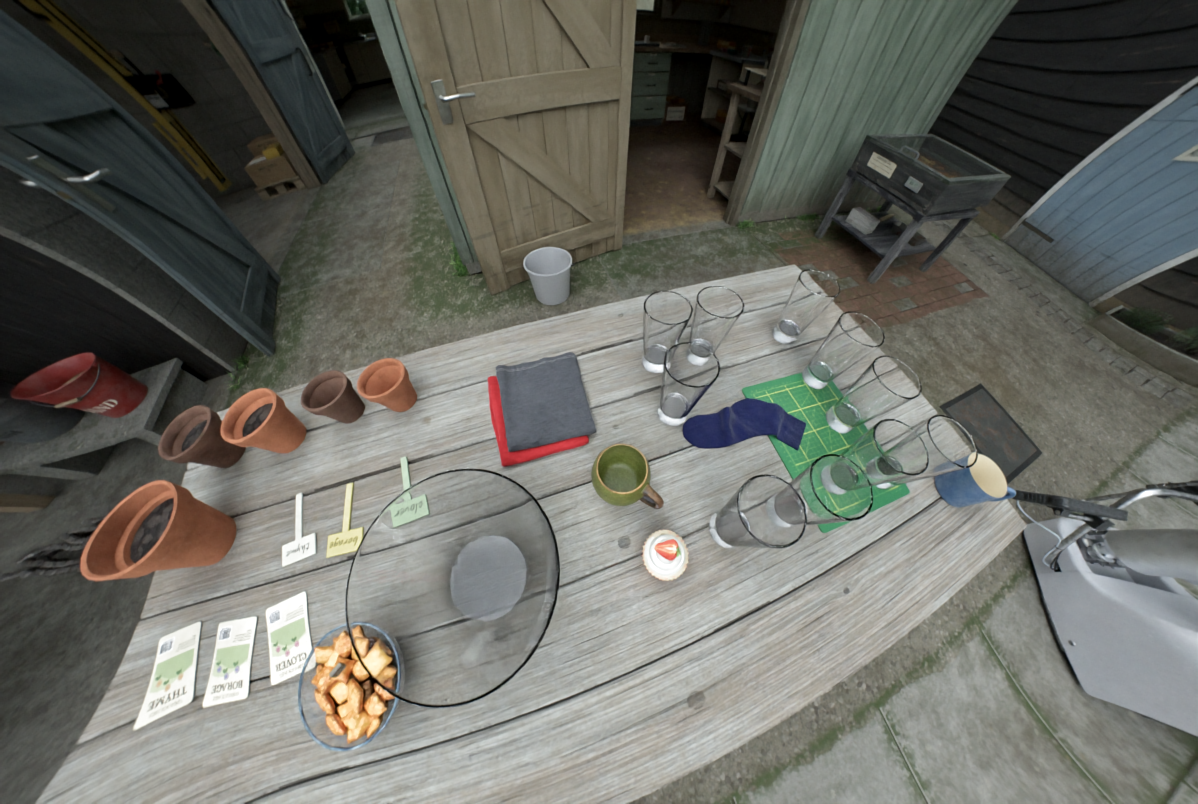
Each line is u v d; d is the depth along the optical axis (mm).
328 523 474
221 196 2986
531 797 311
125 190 958
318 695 304
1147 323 1826
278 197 2824
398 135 3692
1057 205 2221
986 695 865
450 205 1625
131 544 351
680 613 426
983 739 802
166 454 426
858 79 1687
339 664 309
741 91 1922
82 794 286
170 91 1982
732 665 390
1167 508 1221
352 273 2048
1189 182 1713
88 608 927
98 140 952
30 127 792
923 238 2057
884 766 786
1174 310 1853
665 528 488
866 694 901
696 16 3258
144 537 355
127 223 923
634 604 431
